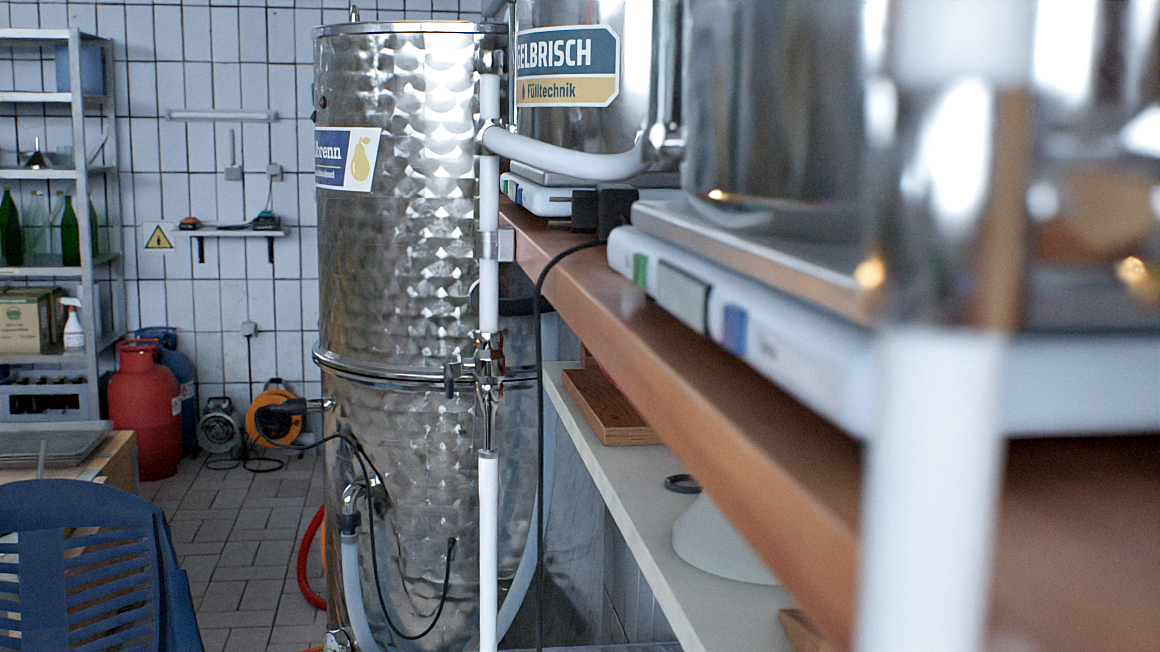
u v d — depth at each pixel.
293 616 3.529
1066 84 0.310
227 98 5.141
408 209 1.588
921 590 0.151
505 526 1.679
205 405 5.378
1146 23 0.302
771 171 0.369
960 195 0.139
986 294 0.141
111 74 5.027
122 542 3.322
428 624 1.695
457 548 1.671
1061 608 0.207
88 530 2.829
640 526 0.838
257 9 5.090
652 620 1.950
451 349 1.617
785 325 0.317
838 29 0.342
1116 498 0.271
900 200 0.143
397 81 1.560
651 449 1.040
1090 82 0.308
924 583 0.151
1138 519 0.256
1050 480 0.285
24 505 1.949
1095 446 0.317
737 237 0.397
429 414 1.636
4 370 4.892
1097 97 0.308
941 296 0.141
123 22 5.015
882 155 0.145
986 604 0.209
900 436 0.150
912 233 0.142
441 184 1.574
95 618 3.018
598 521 1.832
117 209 5.136
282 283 5.328
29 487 1.954
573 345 1.698
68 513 1.970
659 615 1.894
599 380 1.239
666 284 0.450
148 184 5.157
